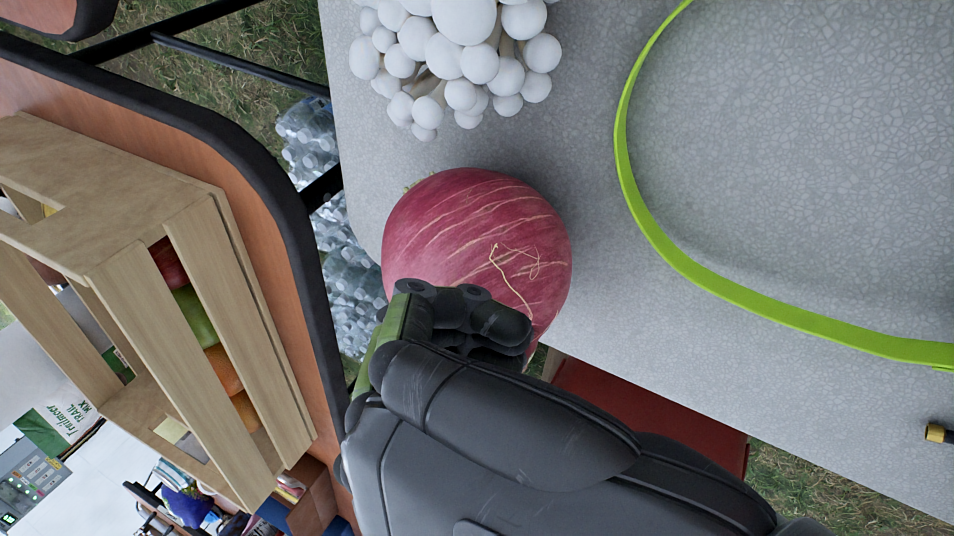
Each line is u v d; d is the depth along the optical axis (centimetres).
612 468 10.8
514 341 17.0
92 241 39.3
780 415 30.3
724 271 26.3
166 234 41.6
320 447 74.7
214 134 41.2
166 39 88.2
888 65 18.1
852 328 23.1
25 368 65.2
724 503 10.1
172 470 85.5
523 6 16.2
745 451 90.4
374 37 19.9
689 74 21.4
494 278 22.9
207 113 42.6
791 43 19.1
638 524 10.1
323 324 54.0
